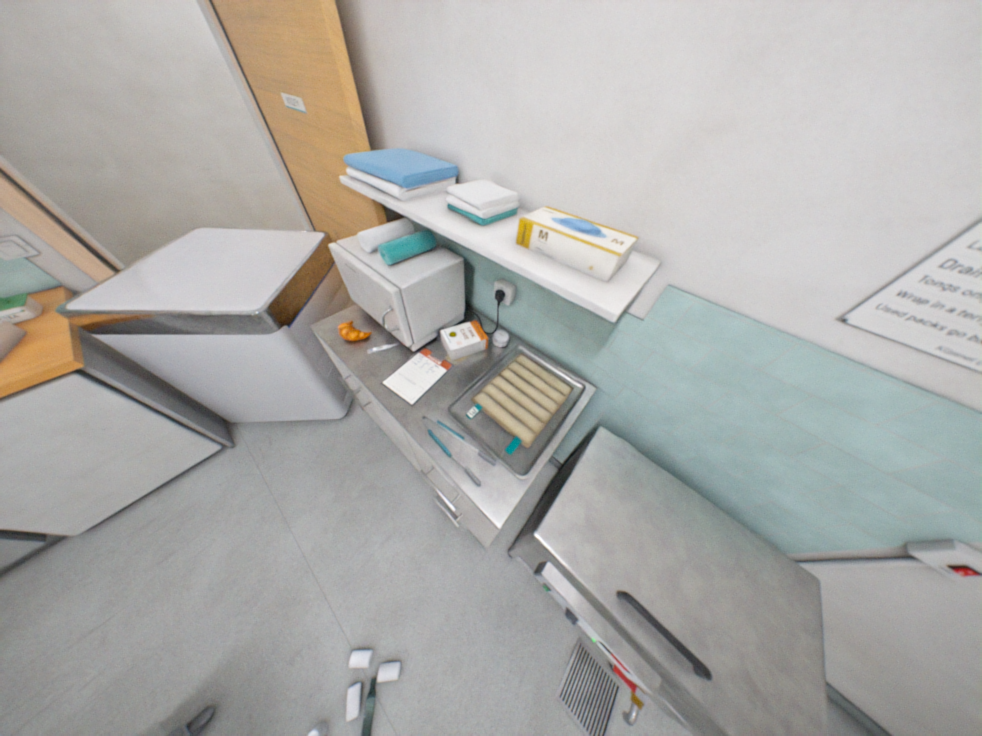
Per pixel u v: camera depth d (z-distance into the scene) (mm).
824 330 511
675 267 622
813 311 507
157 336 1064
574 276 554
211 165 2428
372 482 1490
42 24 1626
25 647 1011
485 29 620
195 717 897
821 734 498
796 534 778
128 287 1068
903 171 371
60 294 1138
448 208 759
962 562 536
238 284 1136
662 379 798
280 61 985
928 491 530
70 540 1230
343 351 1033
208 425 1452
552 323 982
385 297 862
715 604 614
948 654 680
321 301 1439
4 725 896
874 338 473
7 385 843
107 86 1877
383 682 1015
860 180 397
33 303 1044
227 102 2311
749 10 383
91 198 2056
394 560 1264
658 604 607
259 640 1064
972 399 437
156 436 1244
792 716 510
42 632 1038
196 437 1382
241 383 1341
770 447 692
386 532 1337
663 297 670
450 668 1050
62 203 1977
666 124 504
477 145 799
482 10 604
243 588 1163
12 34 1581
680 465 936
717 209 520
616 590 618
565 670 1068
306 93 983
